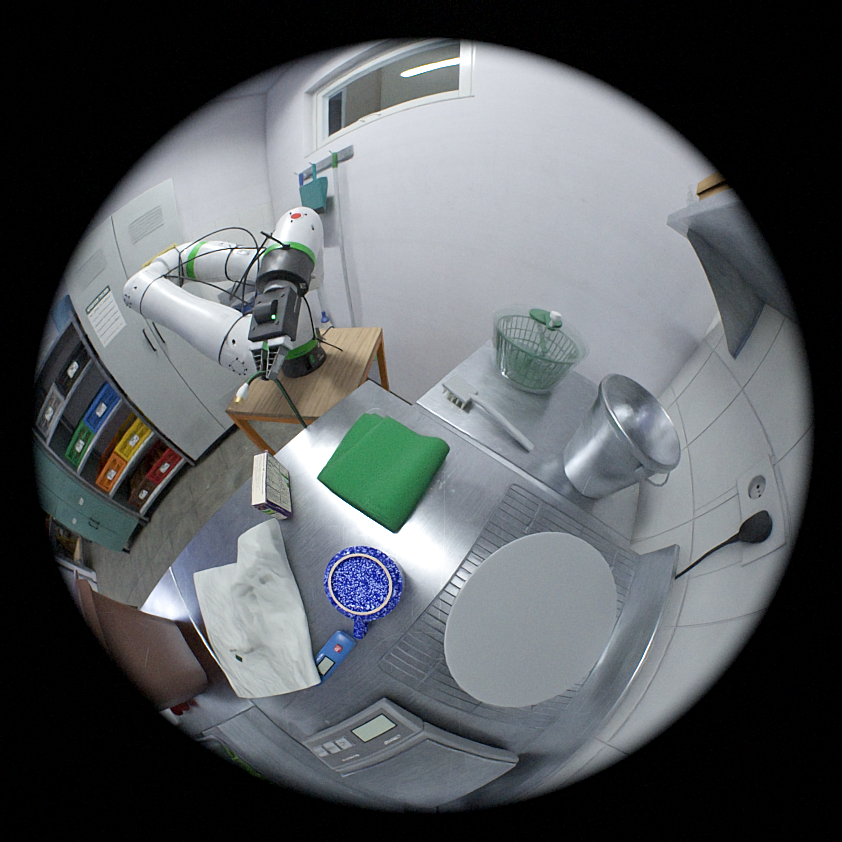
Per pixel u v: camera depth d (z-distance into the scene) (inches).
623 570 8.70
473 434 17.72
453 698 5.20
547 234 16.27
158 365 25.46
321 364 24.24
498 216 17.92
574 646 5.67
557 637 6.26
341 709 4.21
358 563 7.83
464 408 19.38
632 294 14.14
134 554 20.89
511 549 9.54
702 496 6.39
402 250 29.64
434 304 34.27
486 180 14.64
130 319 13.53
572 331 22.69
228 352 12.16
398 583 7.57
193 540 8.83
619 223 9.72
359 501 11.43
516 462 16.21
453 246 24.61
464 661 6.08
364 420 15.06
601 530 10.72
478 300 28.84
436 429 15.52
